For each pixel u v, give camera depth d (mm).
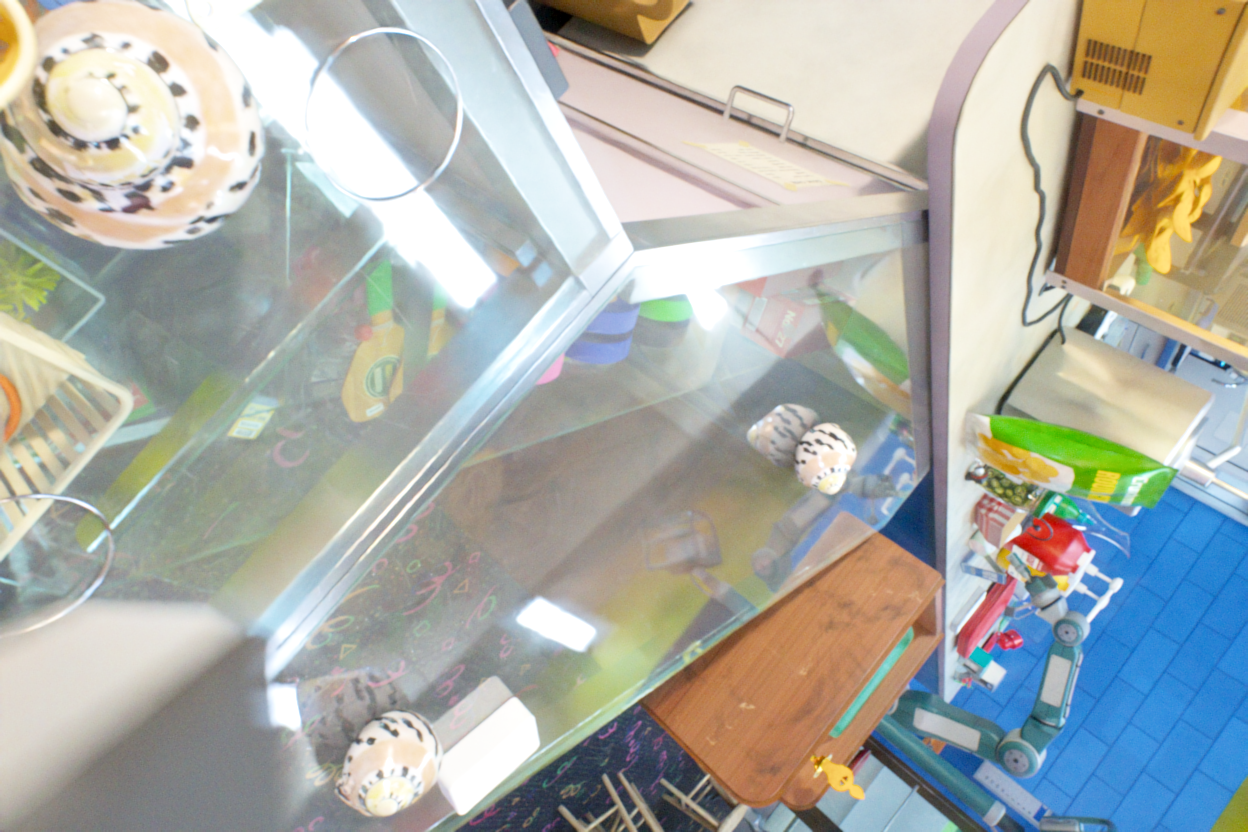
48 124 241
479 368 521
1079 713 5228
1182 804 4855
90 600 1518
